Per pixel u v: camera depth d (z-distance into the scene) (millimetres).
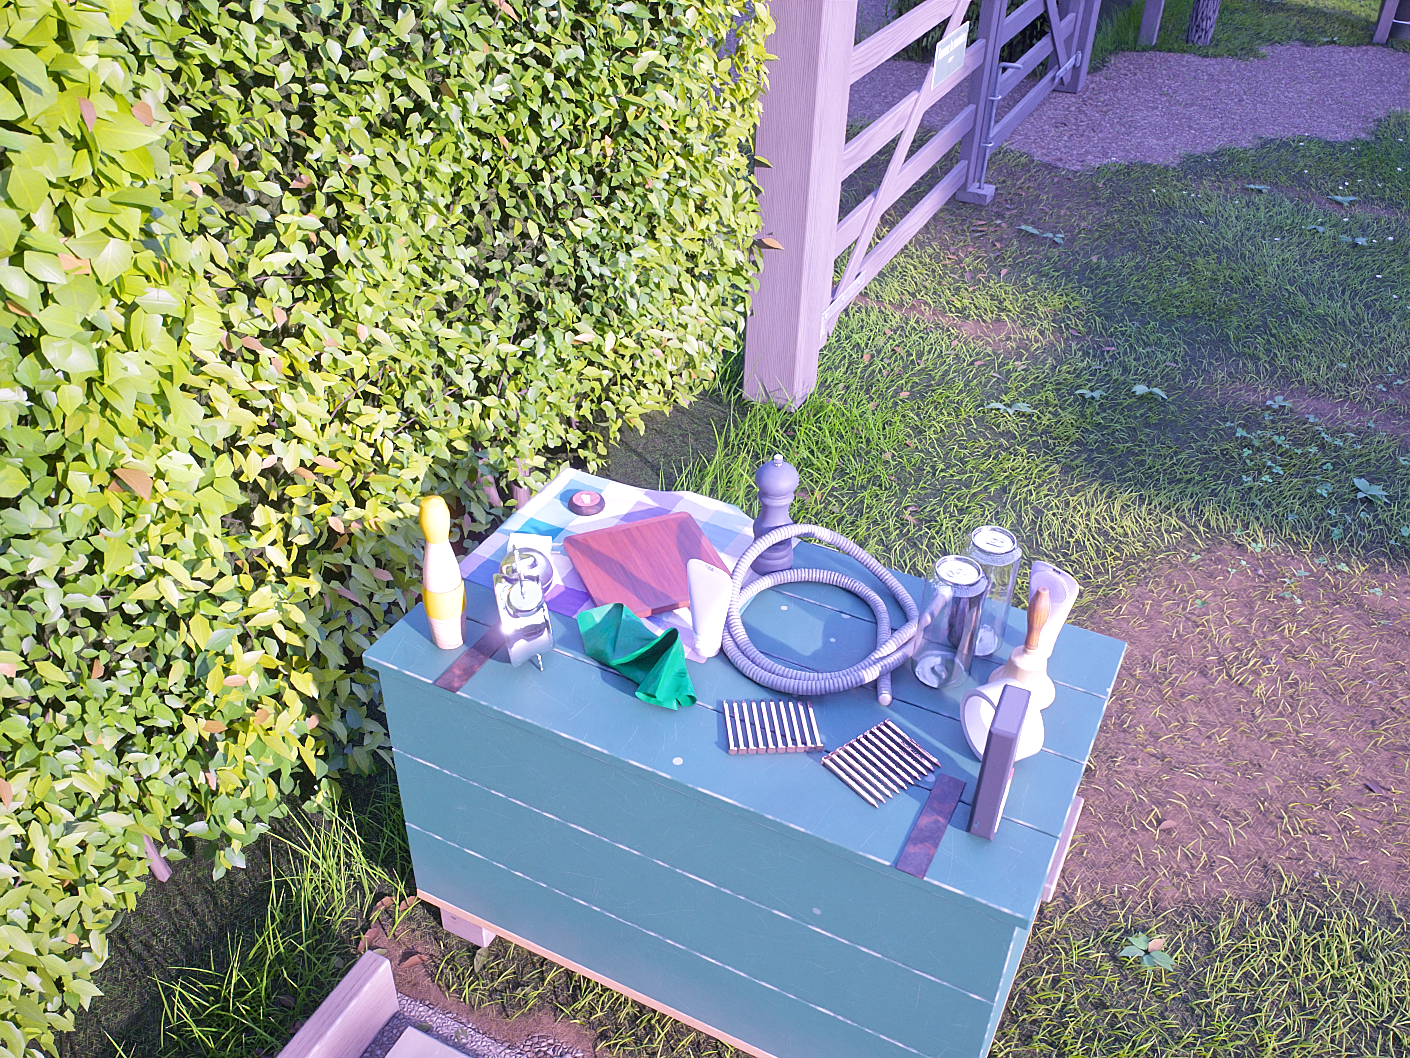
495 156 2156
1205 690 2388
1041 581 1554
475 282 2122
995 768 1290
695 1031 1779
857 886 1390
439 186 1964
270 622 1729
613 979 1735
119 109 1356
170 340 1456
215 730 1740
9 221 1200
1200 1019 1816
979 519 2828
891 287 3794
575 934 1718
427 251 2004
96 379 1431
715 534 1801
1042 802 1406
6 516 1347
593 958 1730
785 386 3149
